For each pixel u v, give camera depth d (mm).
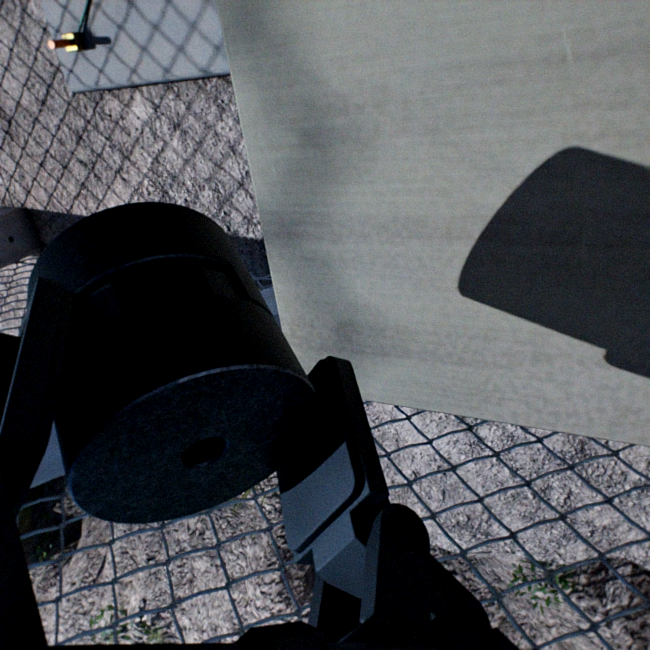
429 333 208
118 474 116
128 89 1174
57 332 106
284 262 221
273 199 209
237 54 189
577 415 198
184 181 1225
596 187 161
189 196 1239
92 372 110
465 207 180
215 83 1082
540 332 189
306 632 85
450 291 196
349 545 120
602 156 157
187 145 1177
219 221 1236
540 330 189
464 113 167
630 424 191
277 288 229
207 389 109
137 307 115
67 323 109
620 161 155
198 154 1176
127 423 105
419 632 104
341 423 130
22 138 1376
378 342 220
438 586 121
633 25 140
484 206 177
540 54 152
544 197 168
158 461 119
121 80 1104
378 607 103
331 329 227
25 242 1502
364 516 124
